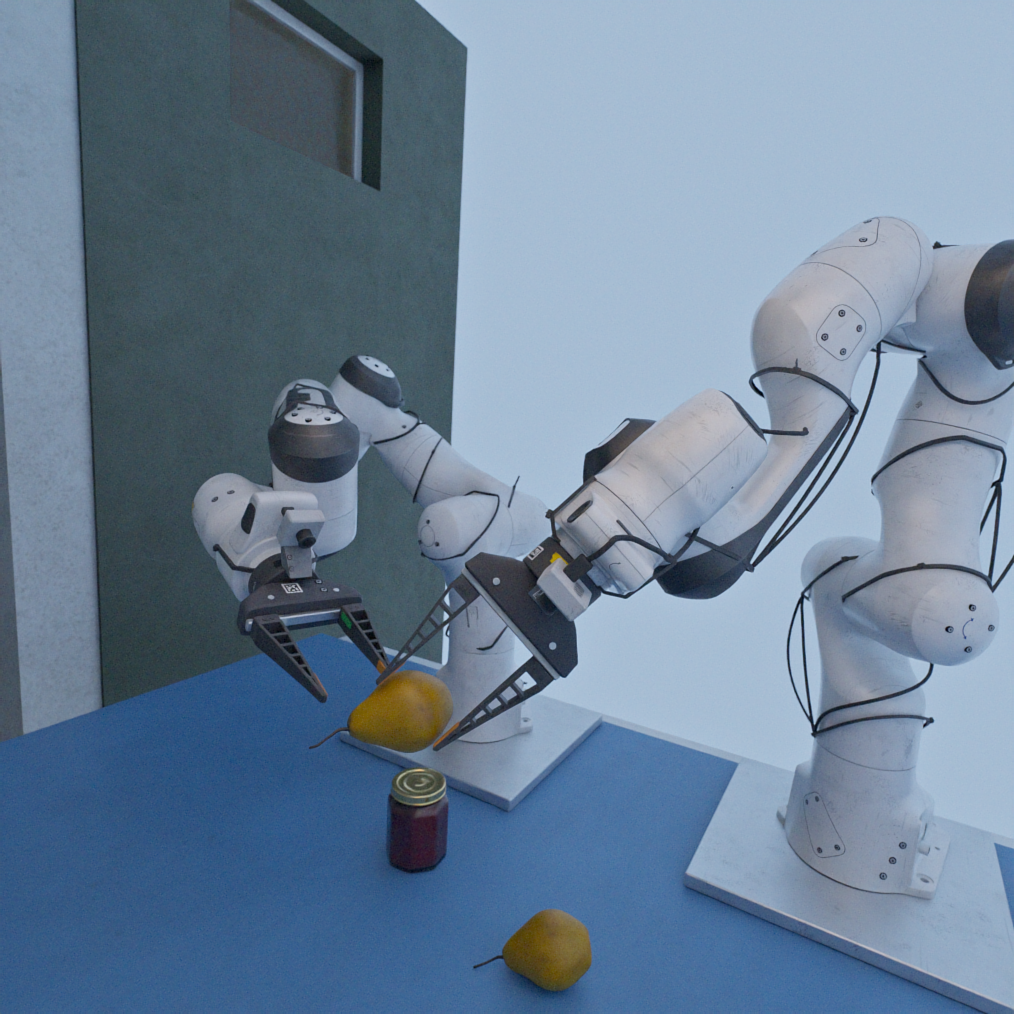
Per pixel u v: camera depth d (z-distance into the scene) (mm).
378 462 1816
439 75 1838
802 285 599
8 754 947
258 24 1427
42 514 1112
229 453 1403
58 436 1119
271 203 1417
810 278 600
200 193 1276
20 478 1077
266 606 585
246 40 1407
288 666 545
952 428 683
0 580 1115
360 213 1645
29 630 1117
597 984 615
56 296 1090
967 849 820
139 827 803
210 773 927
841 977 638
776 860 779
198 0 1227
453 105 1907
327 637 1495
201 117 1259
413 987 602
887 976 643
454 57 1885
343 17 1524
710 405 499
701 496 486
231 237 1345
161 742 1003
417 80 1764
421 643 509
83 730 1026
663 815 886
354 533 791
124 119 1140
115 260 1156
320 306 1570
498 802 882
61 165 1073
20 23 1003
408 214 1798
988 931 685
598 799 915
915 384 723
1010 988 615
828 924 682
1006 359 634
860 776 738
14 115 1010
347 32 1539
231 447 1406
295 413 710
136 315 1199
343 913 685
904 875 733
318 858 766
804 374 590
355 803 876
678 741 1101
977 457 679
